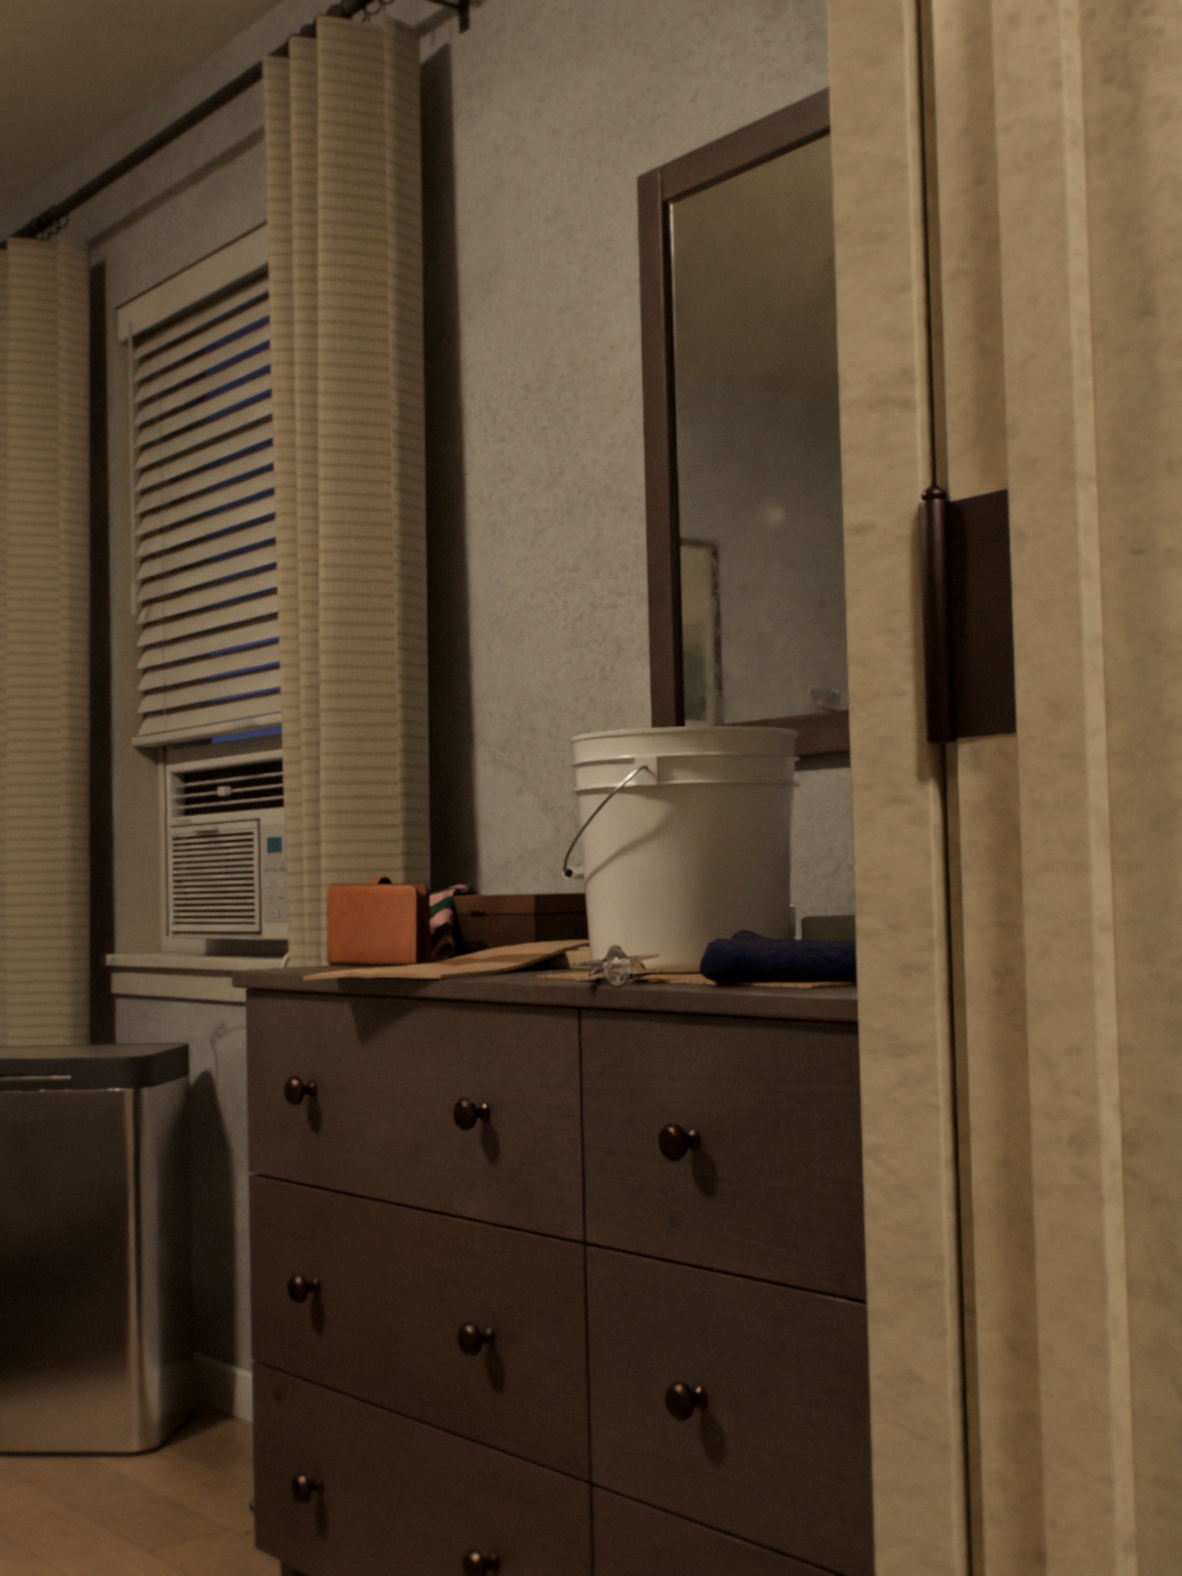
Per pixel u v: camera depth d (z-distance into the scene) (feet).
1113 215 2.227
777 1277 5.602
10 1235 10.759
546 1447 6.456
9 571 12.548
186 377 12.321
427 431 9.952
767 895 6.654
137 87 12.309
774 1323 5.610
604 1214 6.227
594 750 6.699
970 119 2.396
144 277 12.563
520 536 9.312
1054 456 2.245
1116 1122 2.198
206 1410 11.561
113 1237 10.707
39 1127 10.772
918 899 2.440
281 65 9.997
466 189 9.697
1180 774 2.150
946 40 2.427
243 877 11.412
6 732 12.511
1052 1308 2.236
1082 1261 2.203
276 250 9.949
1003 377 2.351
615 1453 6.172
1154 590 2.179
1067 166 2.237
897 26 2.485
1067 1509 2.216
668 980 6.209
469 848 9.623
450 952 8.229
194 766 11.733
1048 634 2.249
